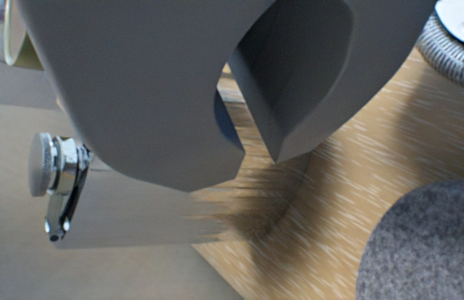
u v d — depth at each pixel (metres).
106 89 0.069
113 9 0.058
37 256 0.299
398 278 0.161
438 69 0.175
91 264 0.307
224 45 0.070
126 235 0.215
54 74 0.064
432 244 0.151
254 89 0.129
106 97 0.071
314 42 0.096
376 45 0.085
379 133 0.209
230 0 0.063
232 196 0.227
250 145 0.219
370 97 0.107
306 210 0.243
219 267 0.303
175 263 0.337
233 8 0.064
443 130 0.184
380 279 0.167
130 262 0.322
